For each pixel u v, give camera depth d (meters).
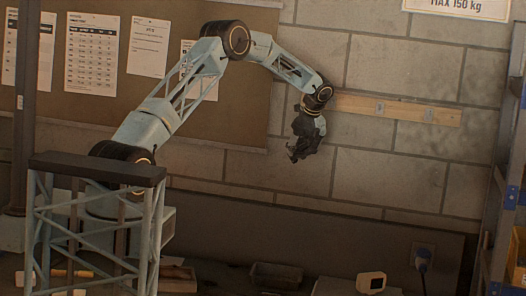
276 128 2.776
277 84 2.747
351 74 2.688
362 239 2.765
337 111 2.721
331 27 2.673
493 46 2.576
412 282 2.756
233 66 2.751
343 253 2.788
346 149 2.739
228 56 2.082
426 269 2.574
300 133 2.547
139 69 2.822
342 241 2.781
